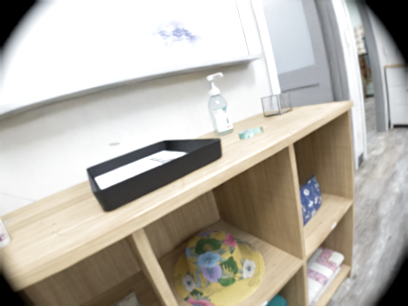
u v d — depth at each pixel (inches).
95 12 21.14
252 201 25.07
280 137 16.94
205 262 21.04
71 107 21.49
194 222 31.41
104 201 11.21
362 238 40.28
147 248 11.28
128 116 25.06
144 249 11.18
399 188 50.38
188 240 30.86
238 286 20.50
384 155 71.26
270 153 15.69
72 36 20.21
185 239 30.76
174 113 28.43
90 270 23.49
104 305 22.23
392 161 65.11
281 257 22.66
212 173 13.12
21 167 19.22
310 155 31.97
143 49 24.72
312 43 62.18
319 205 28.86
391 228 39.18
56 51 19.55
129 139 25.37
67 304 22.01
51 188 21.01
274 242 24.40
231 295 19.72
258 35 36.28
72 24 20.01
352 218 29.30
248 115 36.33
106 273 24.60
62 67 20.09
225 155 16.37
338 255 32.11
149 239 27.55
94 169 21.37
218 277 20.70
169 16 26.11
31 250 9.30
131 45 23.87
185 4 27.19
